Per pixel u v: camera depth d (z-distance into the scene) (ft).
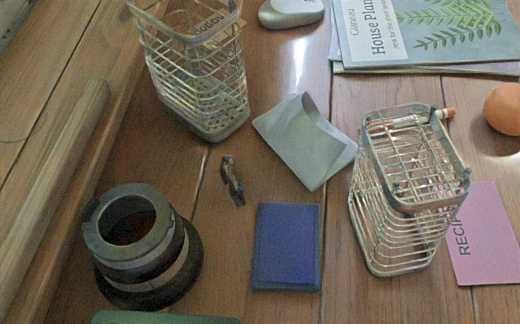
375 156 1.333
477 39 2.266
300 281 1.596
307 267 1.625
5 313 1.323
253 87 2.206
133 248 1.404
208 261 1.694
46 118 1.781
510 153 1.921
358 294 1.600
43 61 1.975
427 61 2.190
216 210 1.819
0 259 1.353
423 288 1.602
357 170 1.580
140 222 1.801
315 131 1.746
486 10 2.394
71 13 2.165
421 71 2.204
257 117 2.032
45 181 1.510
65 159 1.563
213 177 1.911
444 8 2.418
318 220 1.741
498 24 2.325
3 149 1.699
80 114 1.678
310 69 2.262
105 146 1.722
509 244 1.676
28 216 1.435
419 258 1.667
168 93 2.131
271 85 2.209
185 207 1.833
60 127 1.751
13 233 1.402
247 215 1.800
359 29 2.347
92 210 1.500
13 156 1.678
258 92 2.186
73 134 1.623
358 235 1.698
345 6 2.462
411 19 2.376
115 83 1.878
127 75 1.905
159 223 1.451
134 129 2.082
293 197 1.839
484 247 1.673
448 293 1.589
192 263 1.616
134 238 1.762
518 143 1.949
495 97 1.917
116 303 1.595
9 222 1.516
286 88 2.193
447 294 1.587
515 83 1.948
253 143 2.007
